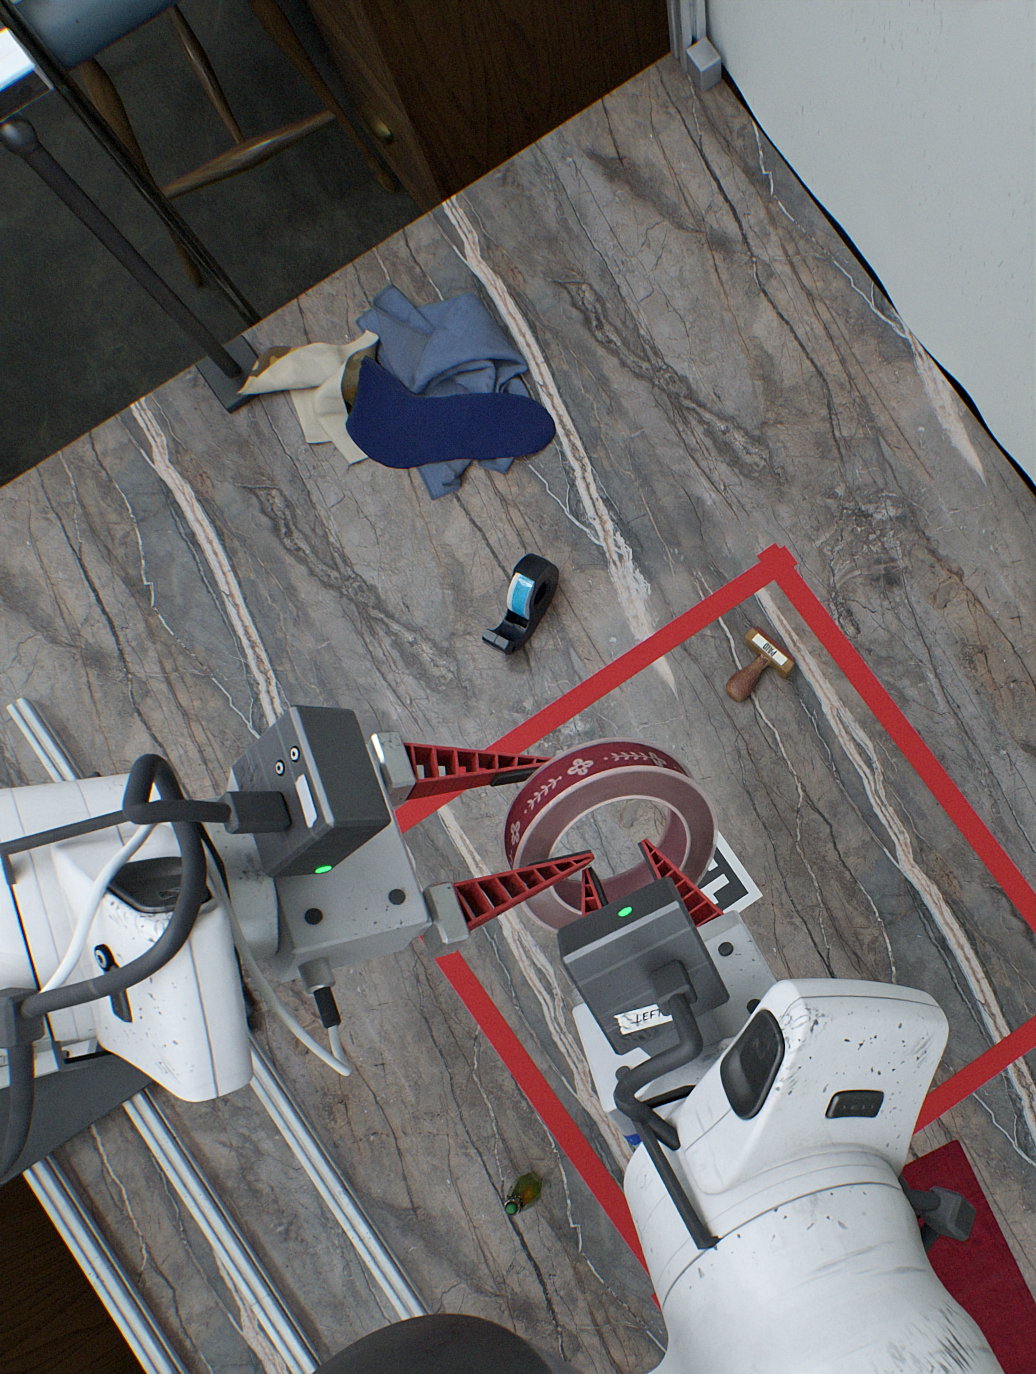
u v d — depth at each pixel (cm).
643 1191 29.4
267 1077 89.4
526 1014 91.9
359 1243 88.1
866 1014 27.3
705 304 98.2
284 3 181.8
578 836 93.4
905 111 79.5
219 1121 91.0
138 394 175.1
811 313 98.1
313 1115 91.1
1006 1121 91.1
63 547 95.9
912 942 92.6
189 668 94.8
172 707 94.5
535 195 99.2
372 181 178.8
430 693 94.6
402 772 38.2
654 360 97.7
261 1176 90.6
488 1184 90.6
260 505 96.3
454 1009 92.0
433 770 39.7
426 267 98.5
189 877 26.2
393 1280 87.8
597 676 94.8
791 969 92.3
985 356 90.8
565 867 42.2
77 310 176.5
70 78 92.9
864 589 95.6
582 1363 89.2
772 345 97.8
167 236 177.8
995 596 95.6
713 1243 26.4
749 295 98.3
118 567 95.7
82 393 175.1
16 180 178.6
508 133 150.2
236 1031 27.5
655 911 28.3
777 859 93.3
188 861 26.8
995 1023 91.9
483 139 148.3
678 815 44.2
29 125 67.9
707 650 95.0
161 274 177.1
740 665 94.9
